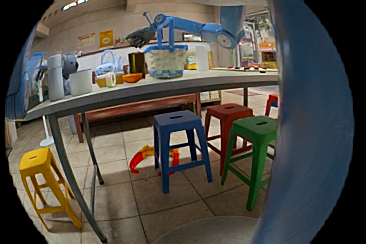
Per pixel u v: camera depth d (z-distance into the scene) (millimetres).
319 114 56
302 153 68
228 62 5557
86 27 4344
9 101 192
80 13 3934
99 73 1007
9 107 196
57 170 1001
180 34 4932
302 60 58
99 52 2563
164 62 630
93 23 4385
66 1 2437
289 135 78
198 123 1165
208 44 3104
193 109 3017
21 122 3876
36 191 874
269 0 67
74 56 693
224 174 1188
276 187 92
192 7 5208
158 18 926
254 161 896
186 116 1254
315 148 60
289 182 77
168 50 614
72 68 671
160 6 4894
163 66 633
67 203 803
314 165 61
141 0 4402
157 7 4877
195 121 1158
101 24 4493
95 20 4362
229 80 638
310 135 63
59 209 757
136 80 654
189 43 2995
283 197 82
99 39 4632
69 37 4229
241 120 1080
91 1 3330
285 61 72
